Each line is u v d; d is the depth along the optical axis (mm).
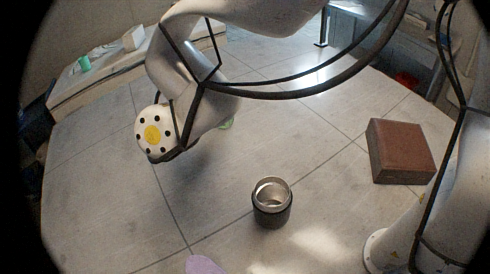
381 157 503
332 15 2416
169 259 402
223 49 1160
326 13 1820
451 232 118
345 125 689
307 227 458
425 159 476
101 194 516
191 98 242
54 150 648
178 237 444
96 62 1098
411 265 167
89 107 858
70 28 1127
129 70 1104
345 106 760
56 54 1150
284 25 156
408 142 524
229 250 425
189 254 415
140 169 588
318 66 165
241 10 146
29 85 1062
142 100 850
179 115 255
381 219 449
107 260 374
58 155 627
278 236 447
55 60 1170
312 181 547
